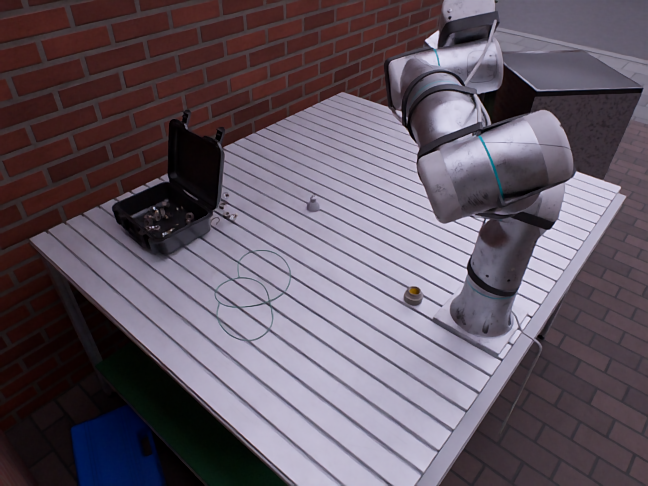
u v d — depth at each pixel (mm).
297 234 1506
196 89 1862
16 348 1754
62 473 1755
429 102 724
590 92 2435
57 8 1375
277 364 1141
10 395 1820
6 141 1427
